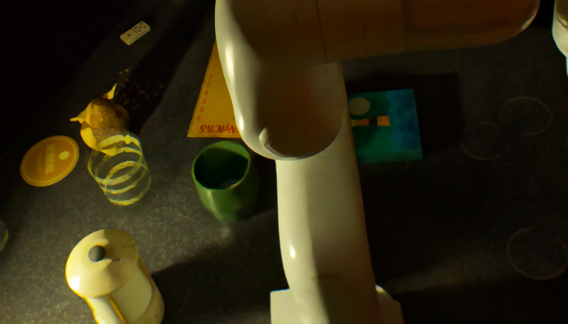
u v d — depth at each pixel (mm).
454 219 938
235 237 983
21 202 1101
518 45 1132
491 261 888
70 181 1112
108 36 1347
